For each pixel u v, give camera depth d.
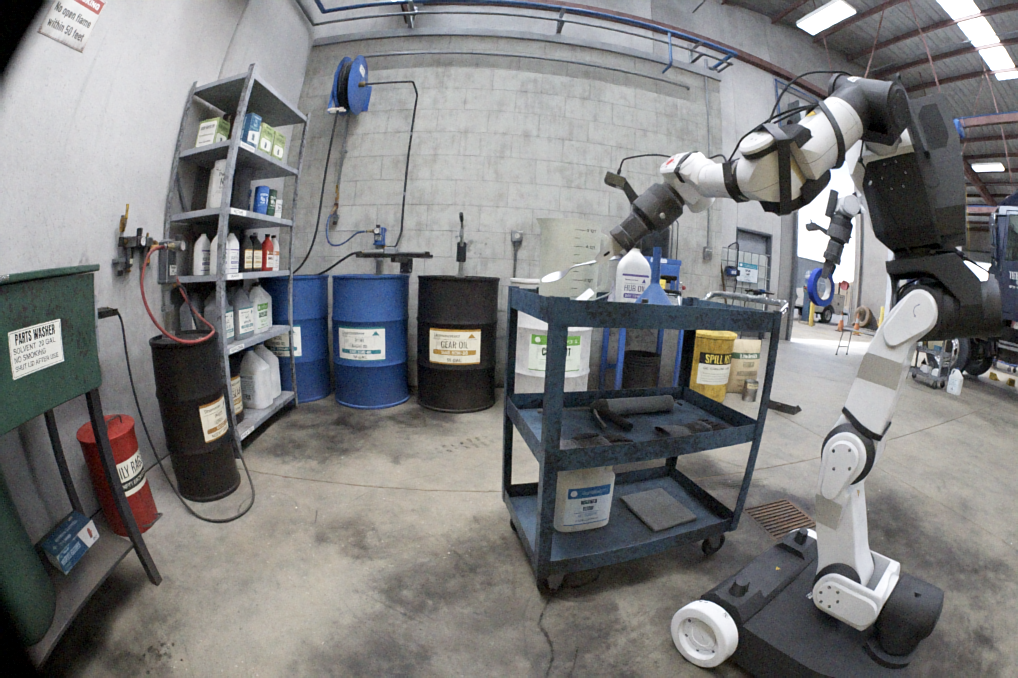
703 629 0.778
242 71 1.598
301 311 2.400
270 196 1.914
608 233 3.205
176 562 0.765
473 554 1.255
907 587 0.504
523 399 1.372
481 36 2.711
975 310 0.426
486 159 2.942
